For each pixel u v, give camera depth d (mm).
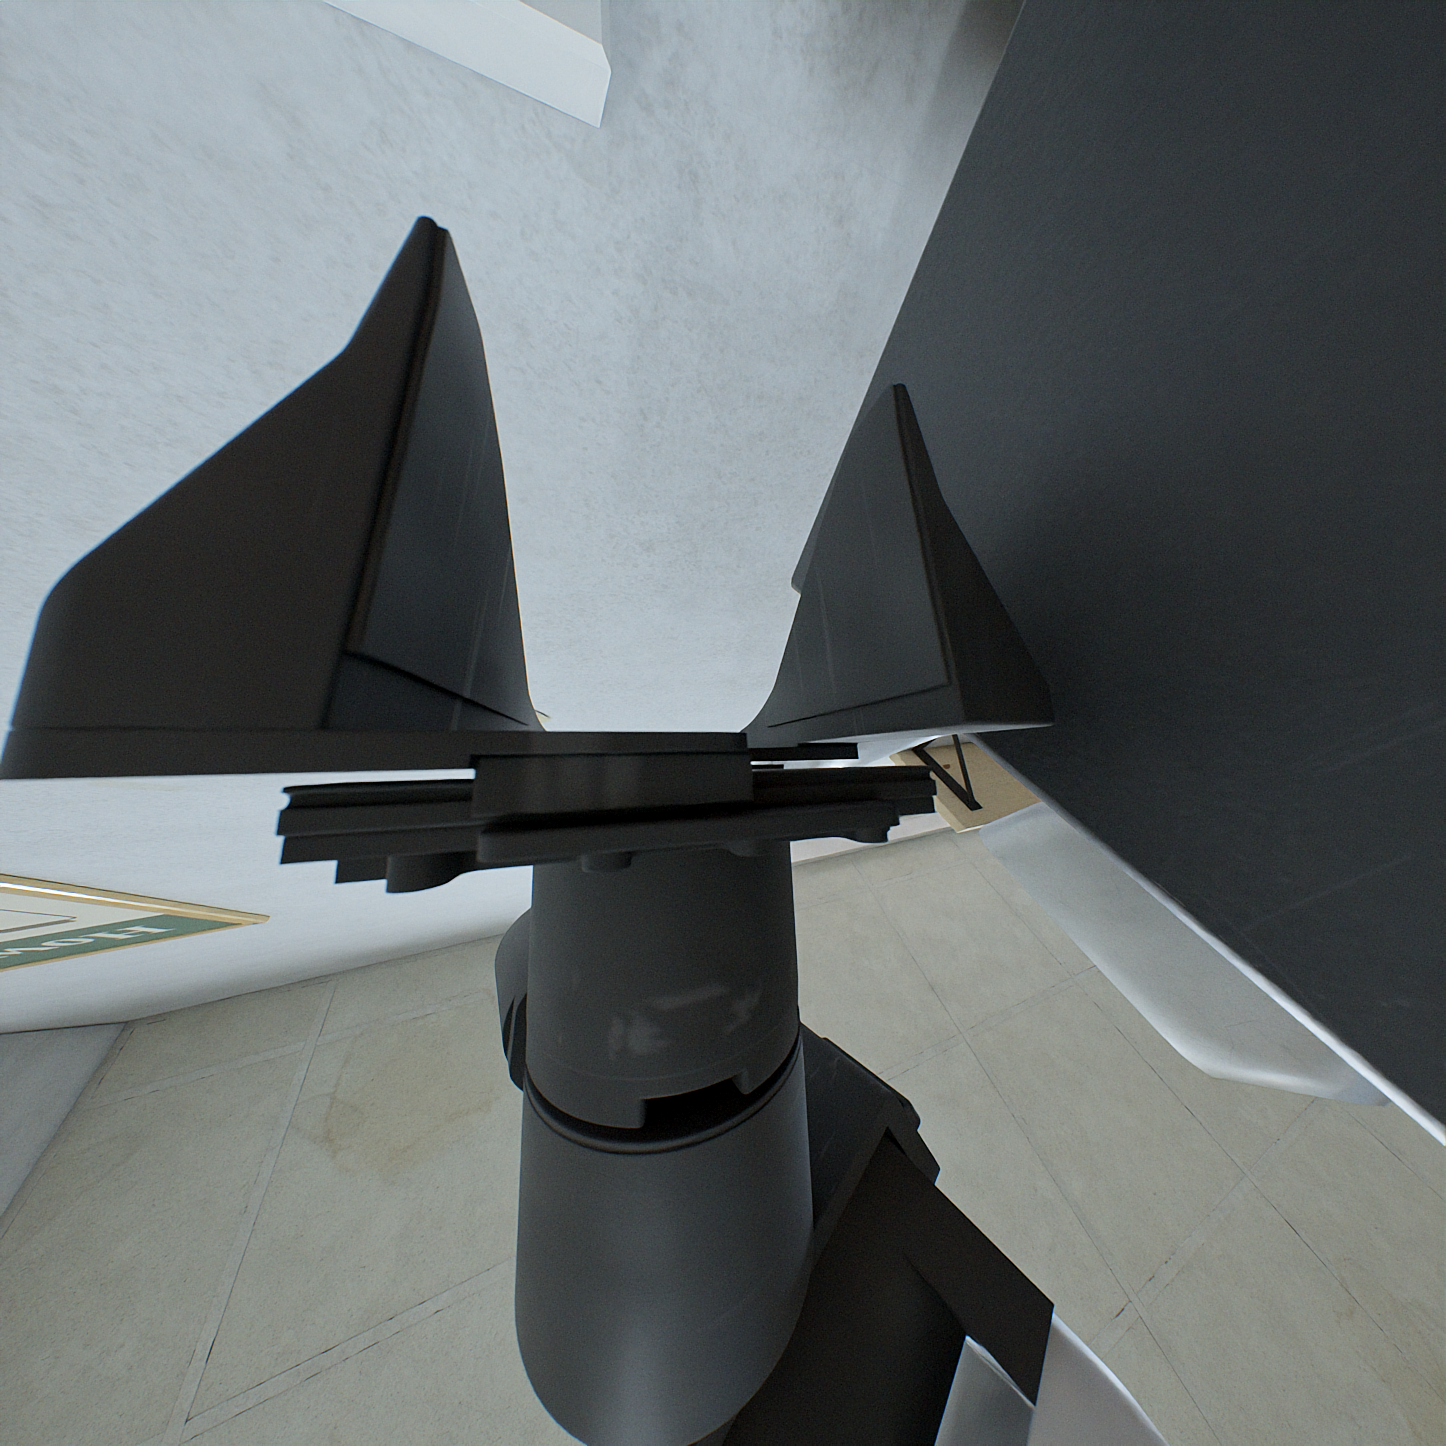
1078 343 64
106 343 119
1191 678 57
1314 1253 972
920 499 58
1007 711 57
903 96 117
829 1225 77
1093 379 63
